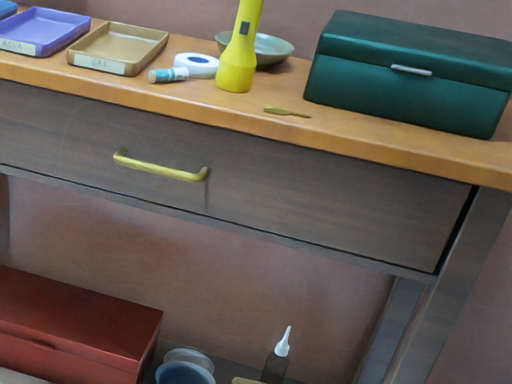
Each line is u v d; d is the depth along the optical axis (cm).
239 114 79.2
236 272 119.7
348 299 115.0
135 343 112.8
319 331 119.5
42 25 99.6
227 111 79.5
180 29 104.0
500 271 104.5
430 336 85.0
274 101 83.1
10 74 86.5
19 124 90.9
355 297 114.4
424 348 86.0
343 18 86.8
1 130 92.2
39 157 92.1
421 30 85.5
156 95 81.4
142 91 81.9
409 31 84.5
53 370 115.9
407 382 88.9
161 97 81.3
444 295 82.0
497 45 82.9
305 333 120.6
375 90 80.5
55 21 101.2
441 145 76.4
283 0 97.4
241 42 81.8
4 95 89.7
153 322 117.9
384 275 111.0
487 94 76.5
